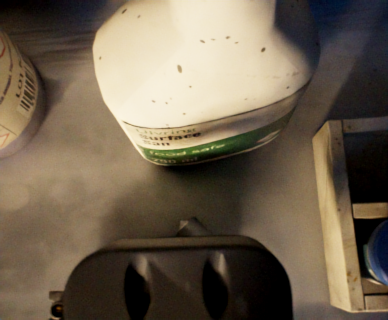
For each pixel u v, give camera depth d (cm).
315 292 32.1
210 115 23.1
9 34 35.7
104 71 23.3
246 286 11.1
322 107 34.4
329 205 30.3
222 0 16.4
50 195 33.6
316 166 33.1
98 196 33.5
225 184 33.5
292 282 32.2
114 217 33.2
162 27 20.6
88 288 11.2
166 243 11.9
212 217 33.1
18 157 34.1
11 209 33.4
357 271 27.9
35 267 32.7
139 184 33.6
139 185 33.6
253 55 20.4
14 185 33.7
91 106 34.7
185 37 19.6
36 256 32.8
